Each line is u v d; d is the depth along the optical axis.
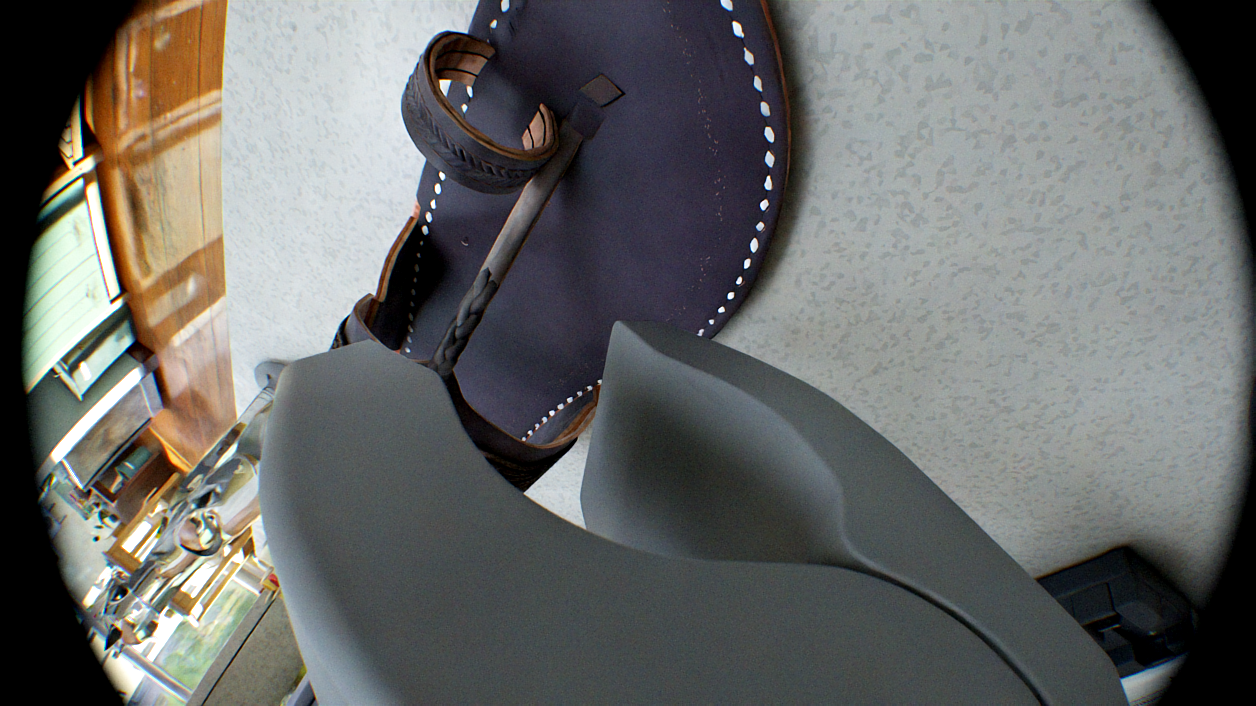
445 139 0.118
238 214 0.213
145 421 2.587
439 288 0.194
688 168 0.139
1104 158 0.113
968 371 0.163
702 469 0.103
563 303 0.182
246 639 0.615
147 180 1.536
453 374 0.158
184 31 1.131
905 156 0.128
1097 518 0.186
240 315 0.264
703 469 0.103
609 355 0.132
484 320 0.199
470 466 0.063
